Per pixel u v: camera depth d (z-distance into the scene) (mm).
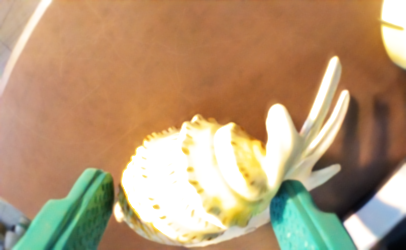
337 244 54
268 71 103
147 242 153
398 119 128
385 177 157
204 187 66
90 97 99
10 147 105
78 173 118
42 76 91
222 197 66
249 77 103
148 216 73
